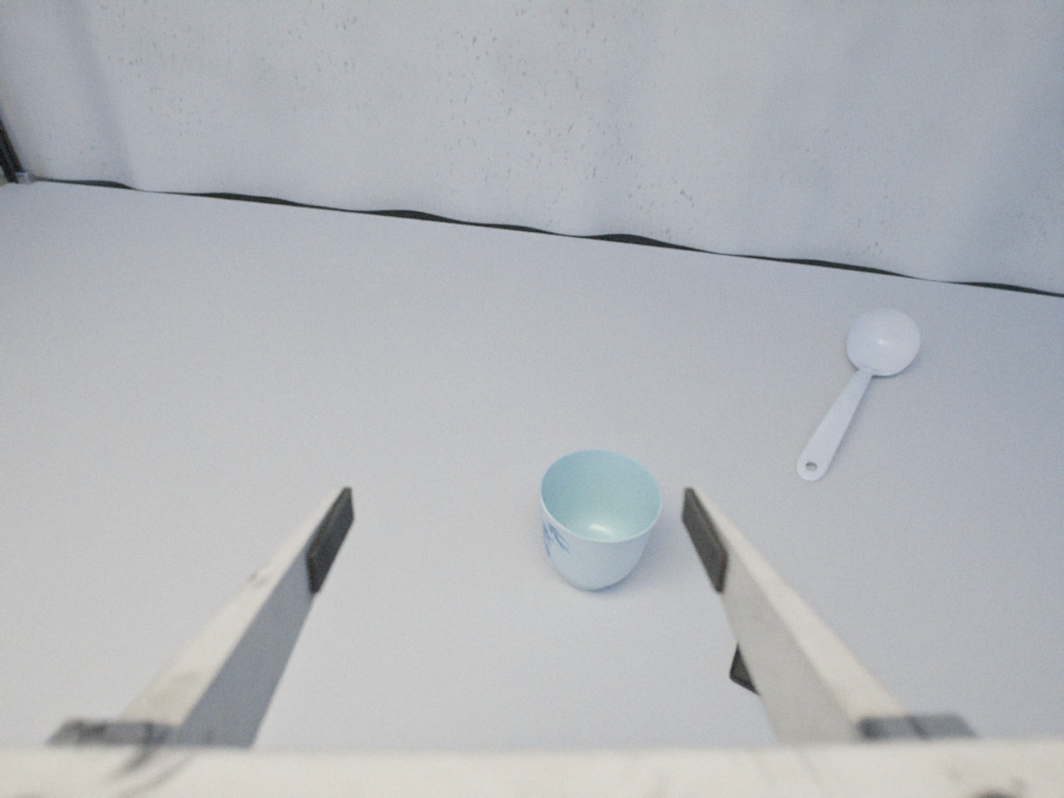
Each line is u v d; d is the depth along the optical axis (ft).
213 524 1.587
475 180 2.873
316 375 2.065
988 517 1.709
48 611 1.380
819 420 1.996
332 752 0.195
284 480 1.711
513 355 2.194
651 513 1.404
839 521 1.680
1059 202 2.522
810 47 2.313
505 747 1.210
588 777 0.188
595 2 2.341
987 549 1.624
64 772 0.184
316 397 1.980
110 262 2.583
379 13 2.533
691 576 1.529
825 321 2.454
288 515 1.620
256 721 0.353
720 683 1.325
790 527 1.658
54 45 2.826
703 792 0.183
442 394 2.017
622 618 1.435
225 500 1.648
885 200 2.639
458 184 2.906
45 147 3.136
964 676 1.353
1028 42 2.172
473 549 1.564
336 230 2.881
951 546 1.628
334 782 0.185
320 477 1.725
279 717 1.233
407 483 1.722
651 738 1.234
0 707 1.215
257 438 1.830
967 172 2.472
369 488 1.702
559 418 1.952
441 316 2.364
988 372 2.239
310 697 1.267
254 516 1.612
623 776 0.188
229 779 0.184
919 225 2.654
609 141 2.677
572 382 2.092
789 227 2.761
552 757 0.194
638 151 2.728
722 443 1.896
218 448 1.792
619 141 2.687
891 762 0.192
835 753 0.196
